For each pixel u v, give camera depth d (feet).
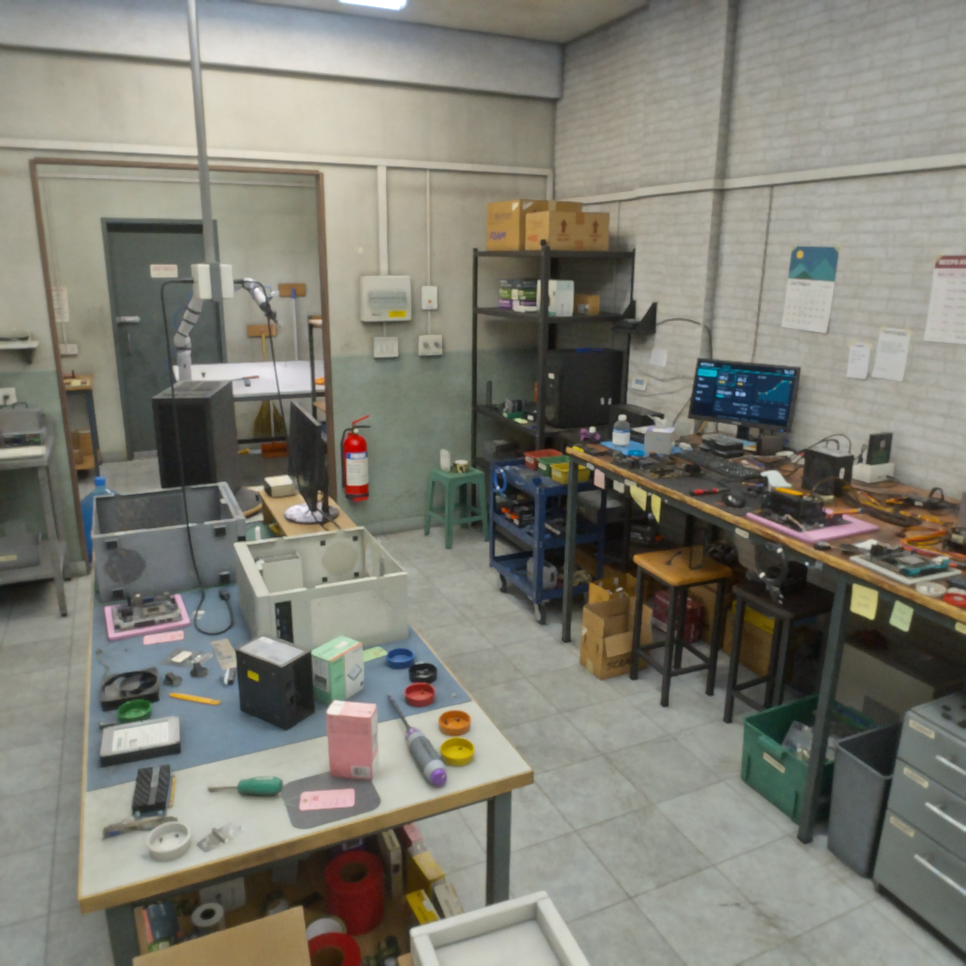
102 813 4.492
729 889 7.272
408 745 5.063
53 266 20.433
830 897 7.173
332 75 13.857
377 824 4.533
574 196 15.617
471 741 5.227
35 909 6.937
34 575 12.317
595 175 14.875
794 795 8.061
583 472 12.541
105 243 20.795
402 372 15.974
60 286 20.620
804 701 9.070
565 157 15.756
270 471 21.483
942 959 6.505
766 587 9.202
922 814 6.620
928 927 6.782
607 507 13.346
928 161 8.765
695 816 8.247
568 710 10.201
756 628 11.032
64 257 20.486
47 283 12.911
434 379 16.310
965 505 7.463
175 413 7.016
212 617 6.974
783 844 7.844
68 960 6.430
